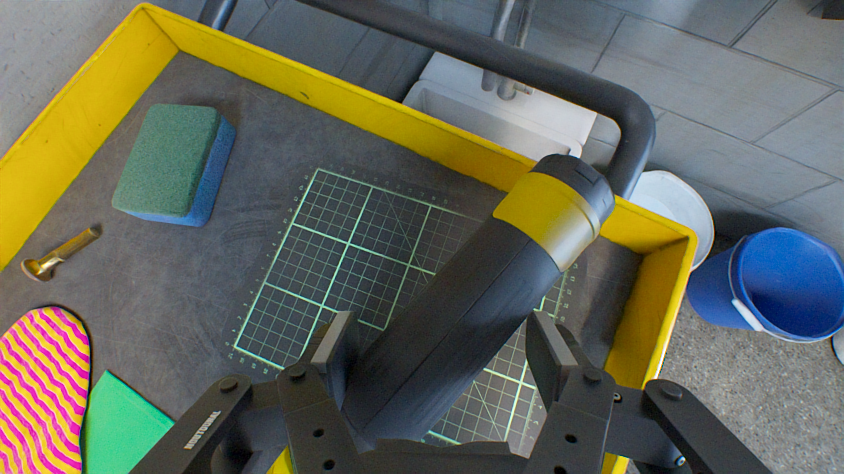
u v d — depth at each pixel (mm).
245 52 284
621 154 242
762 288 1039
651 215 215
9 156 262
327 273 267
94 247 288
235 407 92
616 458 179
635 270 254
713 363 1028
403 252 268
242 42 279
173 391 250
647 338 205
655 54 728
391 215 277
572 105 956
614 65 801
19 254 291
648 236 234
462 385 126
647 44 718
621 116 245
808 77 617
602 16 714
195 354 257
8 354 259
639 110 238
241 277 272
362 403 123
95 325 268
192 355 257
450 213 274
